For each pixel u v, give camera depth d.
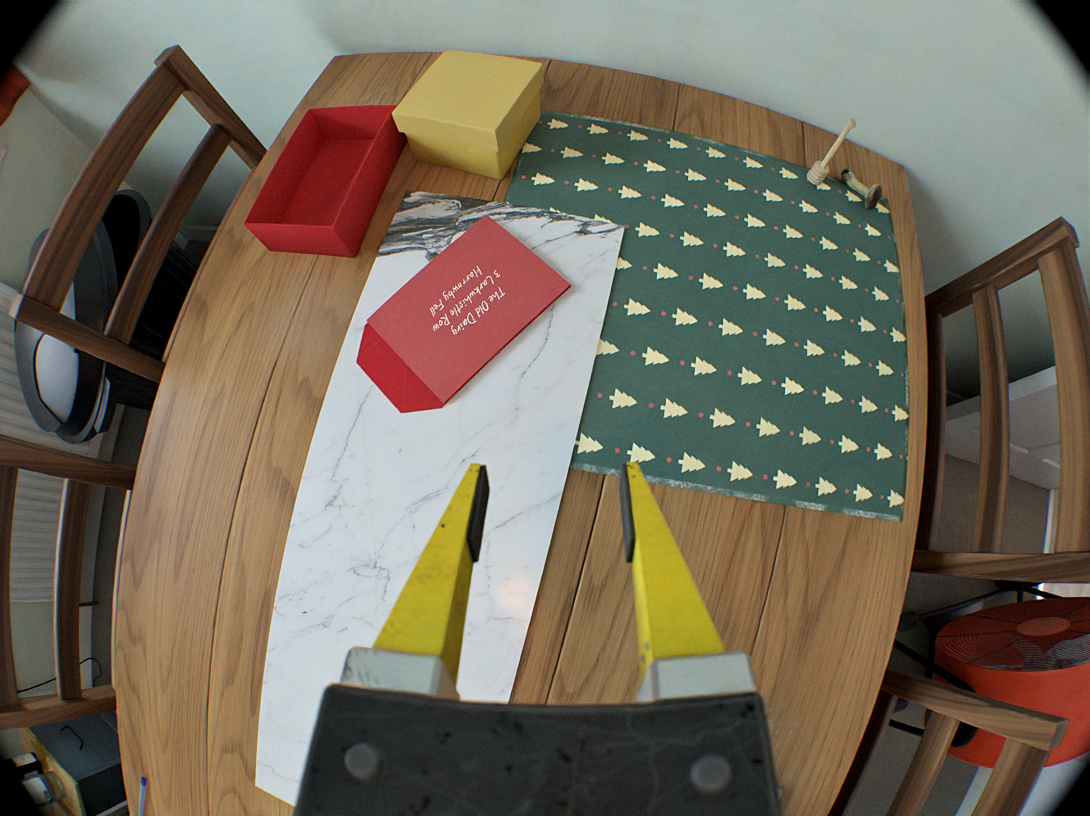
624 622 0.382
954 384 1.033
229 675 0.373
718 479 0.404
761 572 0.387
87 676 1.001
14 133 0.468
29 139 0.531
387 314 0.434
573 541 0.398
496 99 0.399
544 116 0.490
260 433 0.423
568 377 0.423
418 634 0.107
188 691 0.367
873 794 0.920
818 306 0.435
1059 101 0.225
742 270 0.444
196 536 0.403
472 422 0.417
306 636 0.381
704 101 0.495
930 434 0.528
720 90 0.513
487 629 0.382
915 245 0.452
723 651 0.099
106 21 0.361
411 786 0.060
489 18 0.476
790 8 0.348
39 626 0.814
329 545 0.398
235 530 0.404
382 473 0.410
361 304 0.443
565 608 0.386
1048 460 0.877
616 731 0.069
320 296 0.450
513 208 0.460
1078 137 0.242
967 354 0.871
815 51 0.392
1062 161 0.296
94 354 0.417
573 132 0.483
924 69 0.332
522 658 0.378
